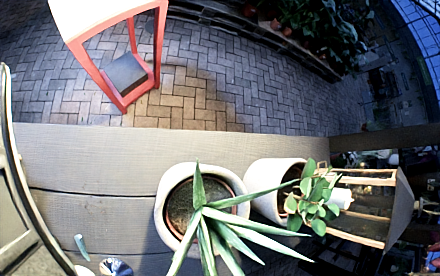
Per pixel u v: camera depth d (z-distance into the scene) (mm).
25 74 473
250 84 1606
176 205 176
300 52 2006
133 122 1026
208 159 293
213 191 200
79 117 799
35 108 565
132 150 228
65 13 178
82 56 289
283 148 392
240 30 1524
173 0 1126
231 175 190
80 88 807
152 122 1096
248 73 1607
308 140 455
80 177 173
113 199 198
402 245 1013
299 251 1746
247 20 1348
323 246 1705
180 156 268
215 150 302
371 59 2907
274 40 1692
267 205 231
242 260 296
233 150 321
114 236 184
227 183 223
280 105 1784
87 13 218
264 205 240
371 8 5715
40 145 133
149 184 234
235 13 1283
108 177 200
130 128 230
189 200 182
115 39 960
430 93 3537
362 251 3782
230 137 321
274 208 218
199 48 1358
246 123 1509
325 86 2543
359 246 3634
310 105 2138
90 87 854
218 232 150
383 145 329
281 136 394
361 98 4210
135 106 1042
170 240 143
